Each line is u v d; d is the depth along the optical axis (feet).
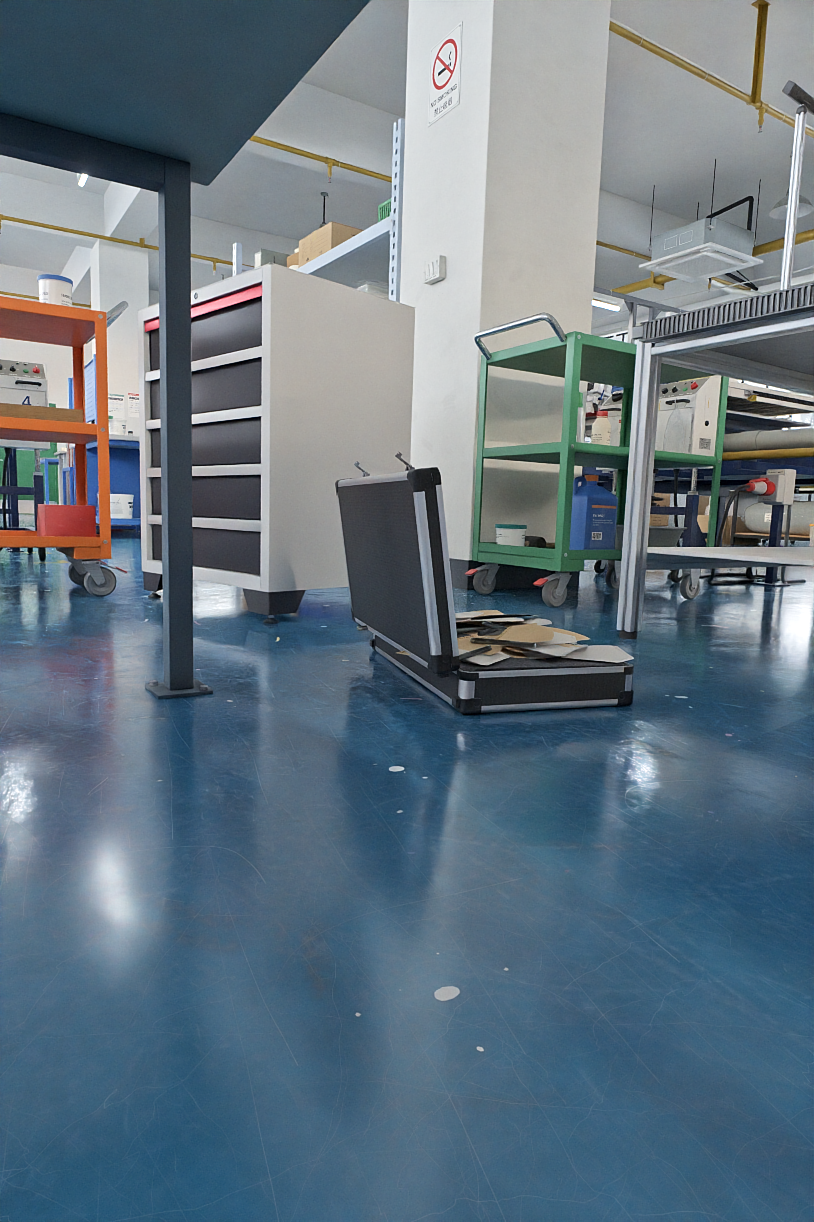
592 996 1.577
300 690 4.143
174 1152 1.163
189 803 2.532
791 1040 1.457
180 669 3.979
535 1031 1.465
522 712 3.827
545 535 10.381
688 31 18.750
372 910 1.892
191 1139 1.188
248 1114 1.241
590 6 9.554
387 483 3.924
